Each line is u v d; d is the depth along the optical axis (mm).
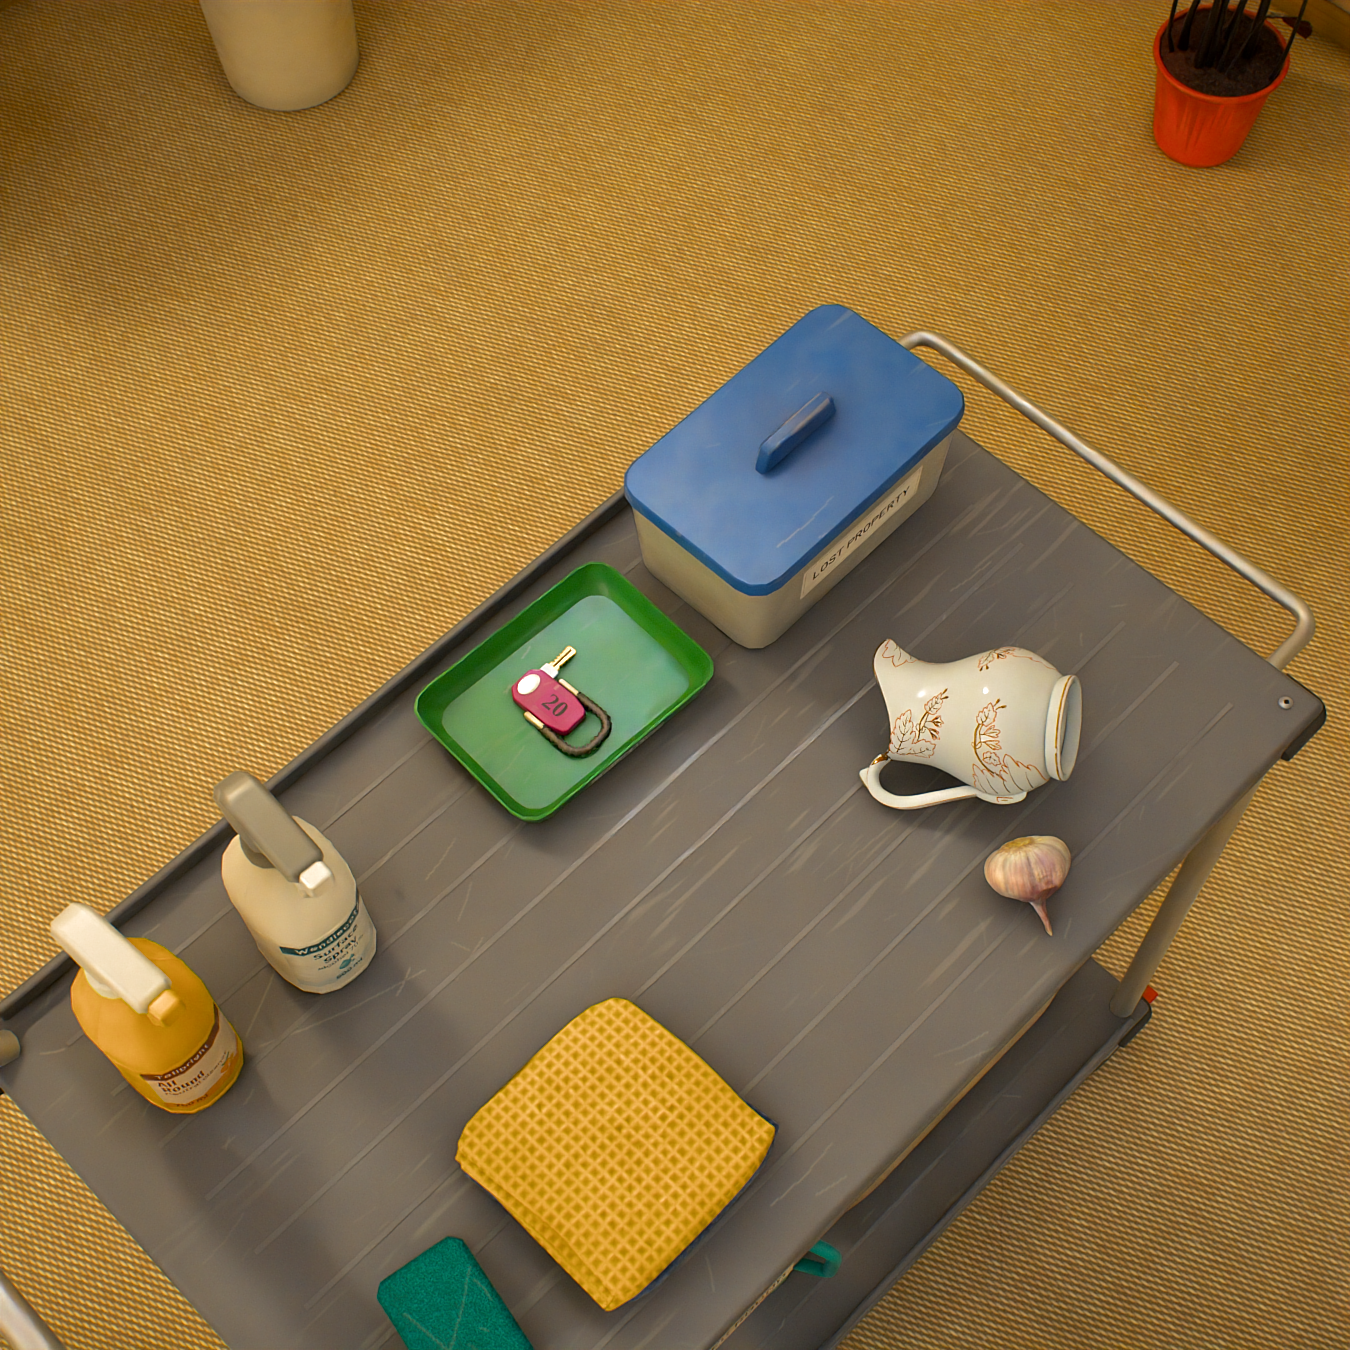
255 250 2809
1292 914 2324
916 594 1539
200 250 2810
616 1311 1291
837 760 1474
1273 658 1518
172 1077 1284
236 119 2925
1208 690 1497
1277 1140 2200
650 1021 1348
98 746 2447
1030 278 2768
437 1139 1345
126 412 2681
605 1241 1275
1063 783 1463
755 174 2863
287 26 2779
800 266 2783
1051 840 1396
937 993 1389
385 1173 1335
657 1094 1321
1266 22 2766
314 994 1394
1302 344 2709
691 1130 1307
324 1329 1288
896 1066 1364
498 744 1479
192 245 2815
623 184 2857
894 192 2844
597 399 2681
